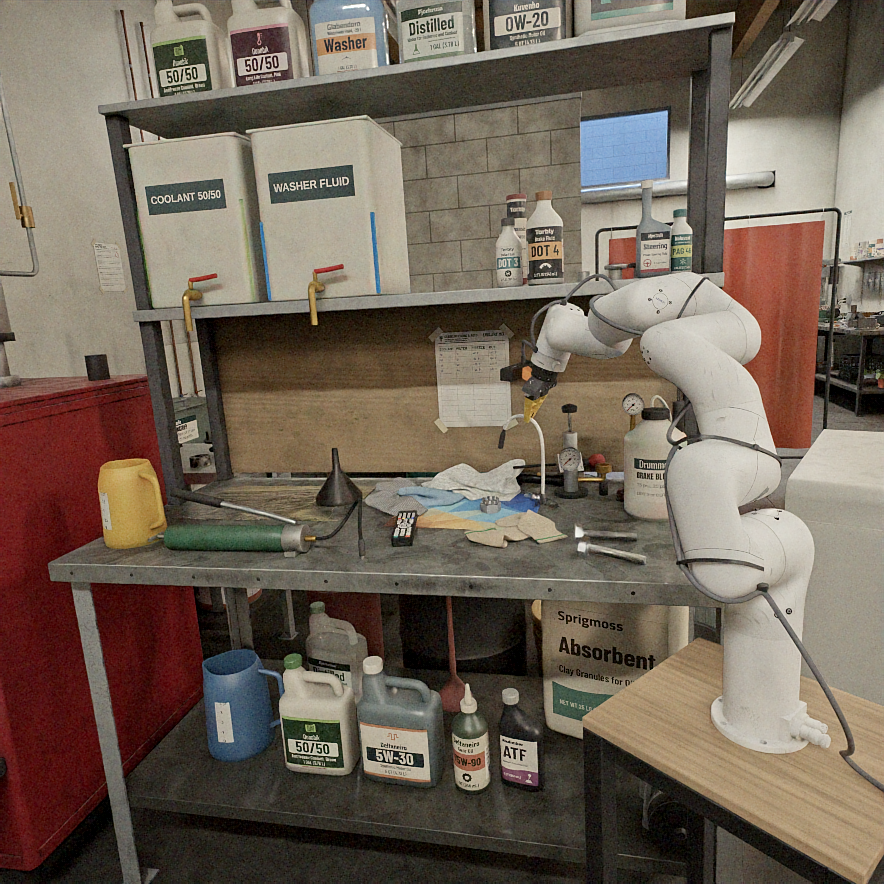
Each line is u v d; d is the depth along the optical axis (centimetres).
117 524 153.6
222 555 146.4
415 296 157.9
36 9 353.0
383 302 159.9
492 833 145.4
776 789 81.6
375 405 198.8
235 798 160.8
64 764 171.4
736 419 85.4
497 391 189.6
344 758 164.5
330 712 161.8
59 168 364.5
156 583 143.6
